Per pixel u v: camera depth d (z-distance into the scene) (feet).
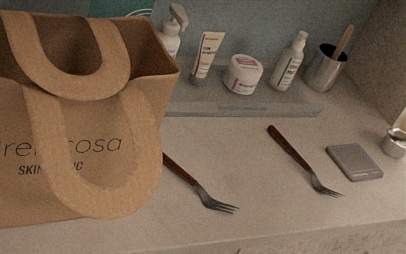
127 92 1.983
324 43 4.151
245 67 3.652
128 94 1.974
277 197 3.151
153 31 2.388
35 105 1.777
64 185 1.723
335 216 3.204
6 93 1.937
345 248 3.471
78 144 2.243
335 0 4.088
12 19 1.954
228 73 3.688
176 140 3.211
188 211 2.838
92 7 2.901
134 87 2.031
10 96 1.954
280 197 3.160
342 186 3.433
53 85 1.842
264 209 3.043
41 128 1.746
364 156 3.709
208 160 3.179
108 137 2.292
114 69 2.003
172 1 3.554
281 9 3.947
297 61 3.781
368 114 4.191
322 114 3.966
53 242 2.430
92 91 1.899
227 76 3.698
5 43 2.240
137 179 1.858
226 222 2.874
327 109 4.039
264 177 3.240
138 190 1.851
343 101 4.205
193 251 2.734
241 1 3.764
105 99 2.155
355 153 3.699
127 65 2.043
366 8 4.267
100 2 2.898
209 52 3.490
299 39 3.724
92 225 2.568
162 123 3.279
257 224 2.940
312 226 3.076
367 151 3.816
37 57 1.869
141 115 1.941
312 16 4.108
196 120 3.412
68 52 2.395
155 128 1.947
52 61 2.392
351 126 3.982
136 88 2.028
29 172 2.225
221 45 3.960
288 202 3.153
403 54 4.064
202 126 3.389
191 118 3.410
